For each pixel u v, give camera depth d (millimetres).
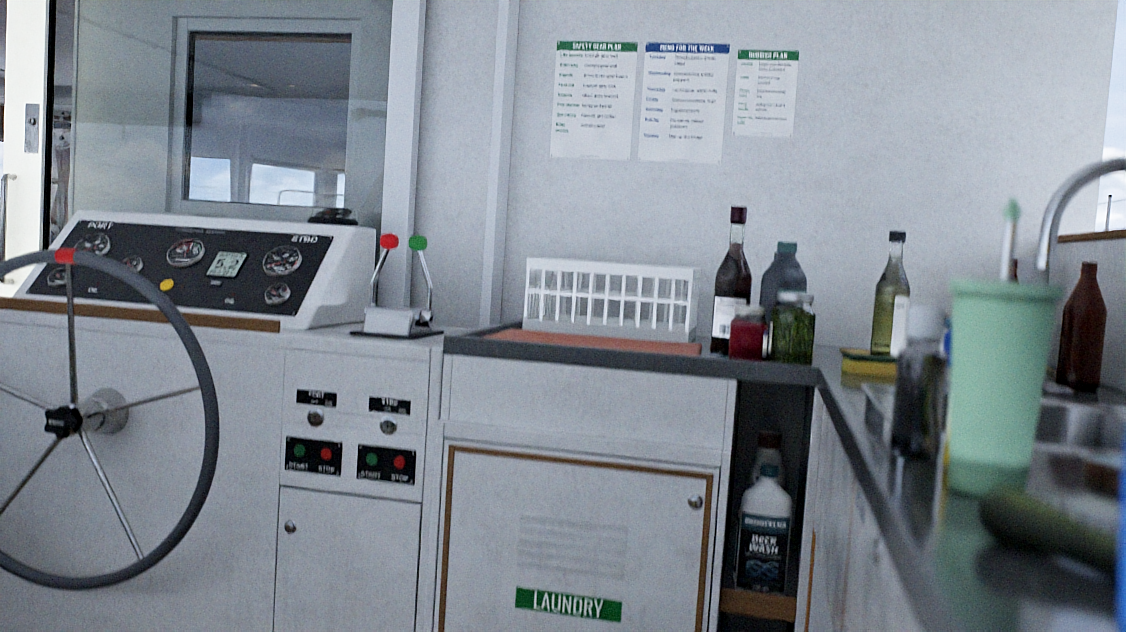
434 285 2574
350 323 2337
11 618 2154
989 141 2263
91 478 2090
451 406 1822
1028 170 2249
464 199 2543
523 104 2496
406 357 1921
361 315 2389
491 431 1778
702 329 2429
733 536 2170
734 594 1727
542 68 2480
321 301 2167
